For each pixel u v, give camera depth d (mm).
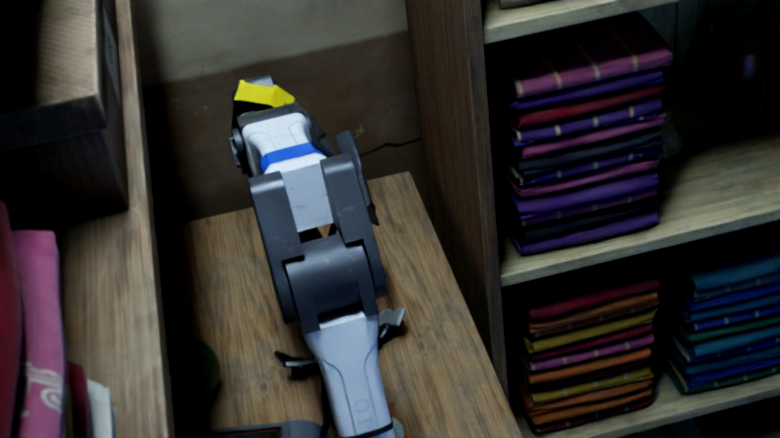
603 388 1634
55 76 632
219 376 1328
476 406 1279
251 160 1086
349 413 947
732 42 1555
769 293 1597
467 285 1563
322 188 946
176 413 1326
